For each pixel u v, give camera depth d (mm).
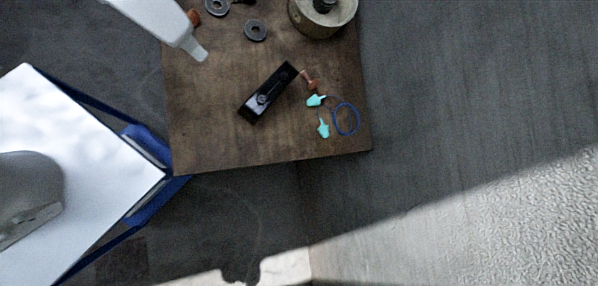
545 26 312
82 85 1211
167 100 548
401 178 606
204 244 1321
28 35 1161
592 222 291
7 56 1131
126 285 1196
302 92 651
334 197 1014
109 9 1274
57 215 523
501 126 374
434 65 477
